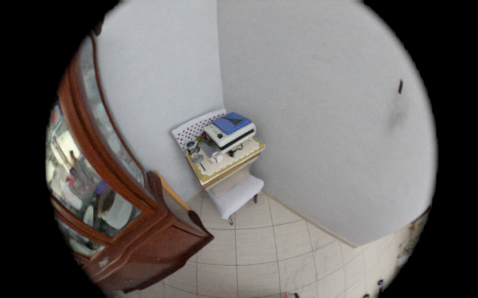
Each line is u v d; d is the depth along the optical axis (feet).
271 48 1.438
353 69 0.750
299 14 0.622
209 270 2.348
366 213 1.449
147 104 1.690
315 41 0.875
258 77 2.045
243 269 2.426
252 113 2.772
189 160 2.106
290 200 3.594
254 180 3.239
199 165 1.995
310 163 2.327
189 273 2.147
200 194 4.464
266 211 3.992
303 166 2.520
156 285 1.324
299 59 1.284
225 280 2.102
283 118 2.248
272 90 2.034
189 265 2.388
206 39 1.710
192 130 2.436
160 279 1.570
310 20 0.616
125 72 0.933
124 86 1.080
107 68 0.539
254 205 4.208
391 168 0.770
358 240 1.763
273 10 0.772
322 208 2.647
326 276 1.583
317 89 1.414
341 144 1.572
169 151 2.659
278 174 3.347
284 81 1.744
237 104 2.940
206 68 2.257
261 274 2.248
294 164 2.700
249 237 3.292
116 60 0.607
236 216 3.900
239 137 2.158
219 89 2.914
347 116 1.257
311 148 2.128
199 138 2.658
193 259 2.589
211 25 1.478
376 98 0.681
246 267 2.479
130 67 0.958
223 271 2.360
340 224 2.291
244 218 3.833
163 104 1.986
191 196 4.123
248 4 0.820
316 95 1.490
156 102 1.833
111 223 0.807
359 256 1.516
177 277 1.911
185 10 0.777
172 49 1.377
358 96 0.935
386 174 0.893
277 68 1.658
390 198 0.805
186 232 2.056
